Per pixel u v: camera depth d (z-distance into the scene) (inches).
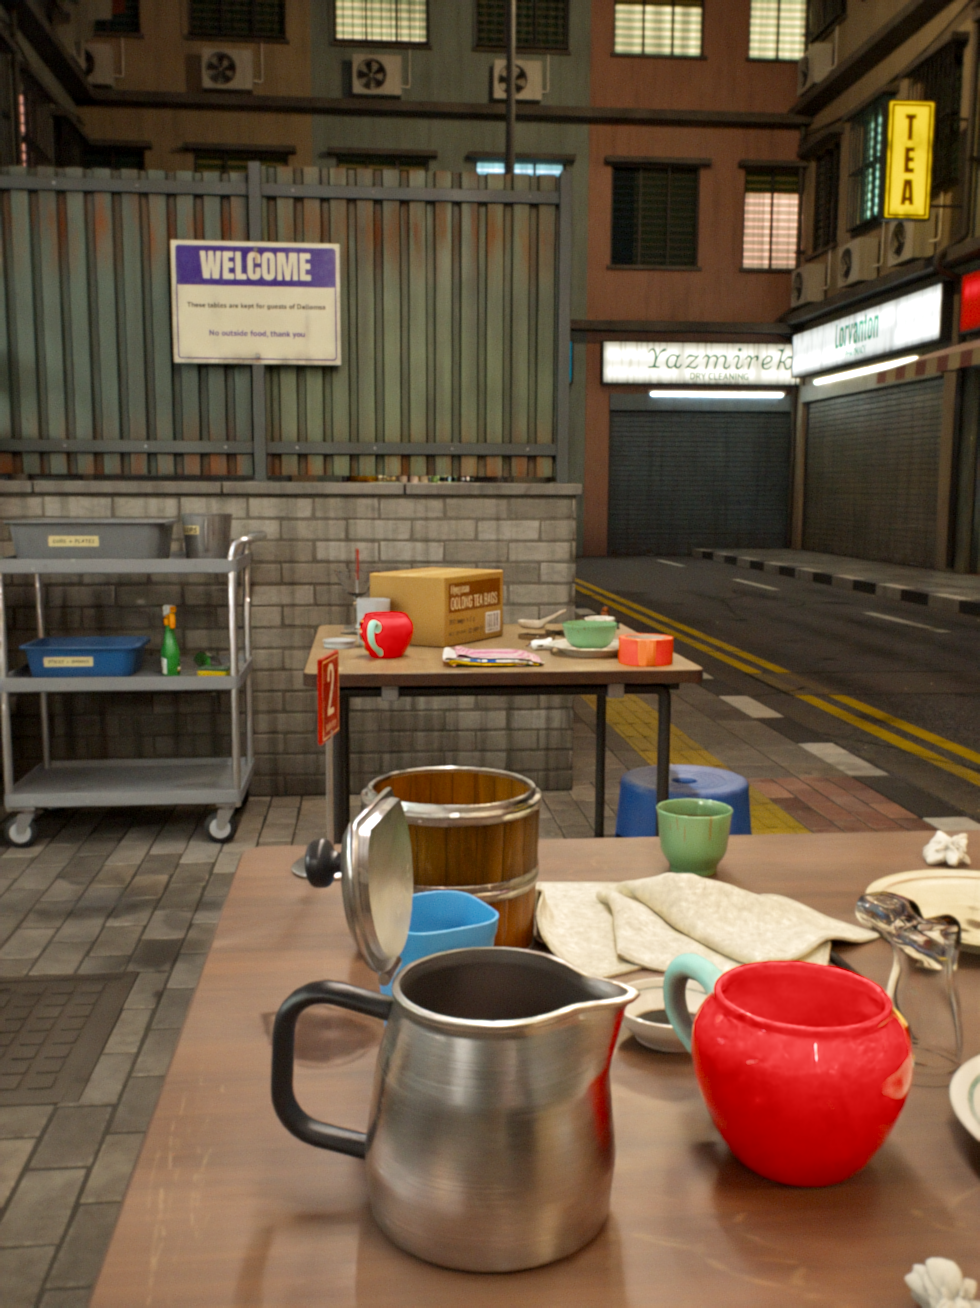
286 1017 23.18
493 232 170.41
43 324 167.21
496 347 172.47
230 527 153.95
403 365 172.41
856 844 46.84
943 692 263.80
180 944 117.80
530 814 34.75
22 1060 94.04
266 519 168.43
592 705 247.70
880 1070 22.93
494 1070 20.95
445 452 173.09
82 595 167.25
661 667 92.76
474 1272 21.25
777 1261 21.60
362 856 21.34
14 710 168.44
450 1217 20.96
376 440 173.28
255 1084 27.87
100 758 170.48
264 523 168.34
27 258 165.12
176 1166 24.52
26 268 165.27
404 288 171.08
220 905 128.51
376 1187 22.07
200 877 137.54
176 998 105.24
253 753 166.12
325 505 168.79
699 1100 27.23
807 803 171.34
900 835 48.09
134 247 166.23
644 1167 24.54
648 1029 29.12
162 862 143.03
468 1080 20.96
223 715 171.24
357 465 173.59
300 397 171.64
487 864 33.87
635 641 93.21
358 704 172.77
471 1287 20.86
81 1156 80.46
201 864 142.44
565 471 173.47
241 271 165.66
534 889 35.75
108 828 157.26
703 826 42.09
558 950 35.13
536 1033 21.20
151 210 165.83
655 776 109.27
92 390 168.49
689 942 35.57
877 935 37.06
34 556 145.89
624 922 36.31
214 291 165.66
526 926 35.31
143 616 168.40
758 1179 24.14
